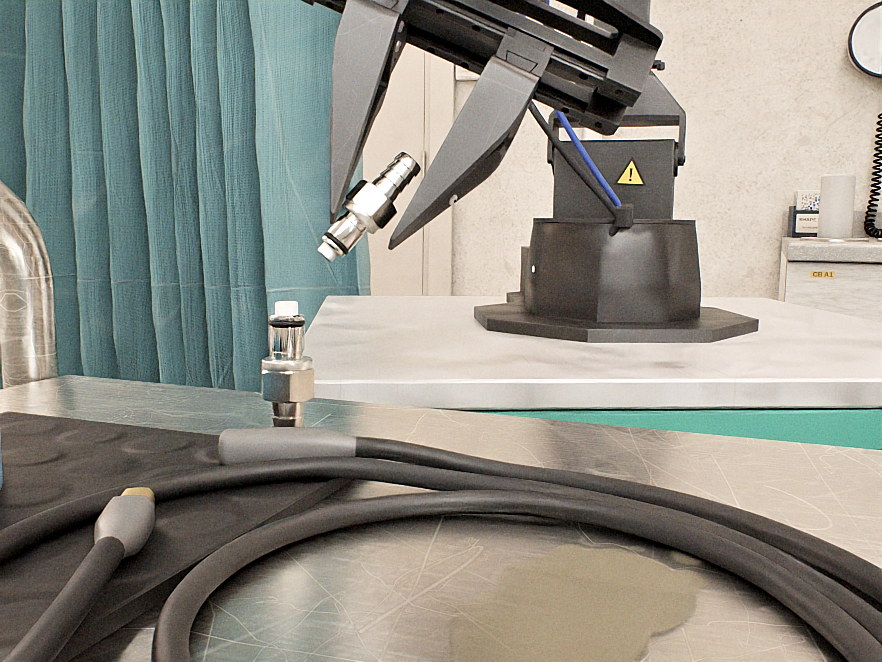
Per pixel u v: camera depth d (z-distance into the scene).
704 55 2.074
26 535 0.192
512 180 2.274
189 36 1.077
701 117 2.094
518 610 0.176
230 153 1.038
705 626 0.171
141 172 1.148
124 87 1.121
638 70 0.332
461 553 0.207
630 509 0.218
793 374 0.471
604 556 0.205
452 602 0.181
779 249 2.069
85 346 1.151
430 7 0.332
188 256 1.091
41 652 0.142
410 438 0.313
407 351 0.534
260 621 0.171
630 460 0.288
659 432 0.326
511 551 0.209
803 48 1.999
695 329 0.585
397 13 0.314
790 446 0.308
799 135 2.024
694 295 0.651
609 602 0.180
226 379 1.097
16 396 0.376
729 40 2.051
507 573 0.196
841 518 0.234
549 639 0.164
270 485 0.244
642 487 0.239
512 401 0.448
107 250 1.168
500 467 0.257
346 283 1.086
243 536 0.199
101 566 0.168
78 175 1.123
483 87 0.313
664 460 0.289
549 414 0.451
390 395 0.442
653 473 0.274
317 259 1.058
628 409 0.459
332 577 0.193
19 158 1.194
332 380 0.440
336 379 0.441
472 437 0.316
